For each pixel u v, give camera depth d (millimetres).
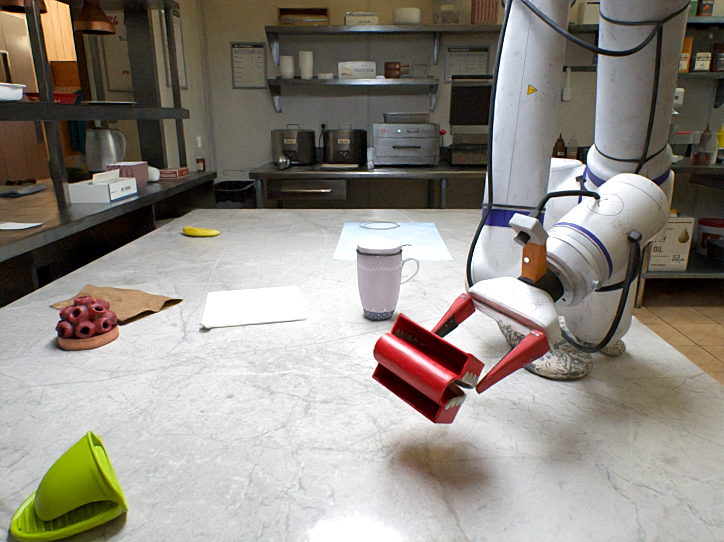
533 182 788
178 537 489
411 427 661
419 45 3577
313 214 2098
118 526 502
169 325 986
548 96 775
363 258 964
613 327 651
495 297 652
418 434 646
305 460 598
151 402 720
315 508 525
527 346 580
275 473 576
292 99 3688
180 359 848
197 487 555
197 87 3457
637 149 970
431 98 3669
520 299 633
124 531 496
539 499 536
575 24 3233
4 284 1406
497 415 687
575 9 3500
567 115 3692
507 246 801
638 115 916
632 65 852
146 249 1553
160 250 1540
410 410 699
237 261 1421
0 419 680
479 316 1026
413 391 631
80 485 485
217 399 728
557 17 760
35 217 1580
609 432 649
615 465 587
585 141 3740
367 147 3743
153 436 644
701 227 3682
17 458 602
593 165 1060
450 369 576
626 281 646
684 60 3374
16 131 4338
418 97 3672
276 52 3598
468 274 809
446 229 1813
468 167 3276
